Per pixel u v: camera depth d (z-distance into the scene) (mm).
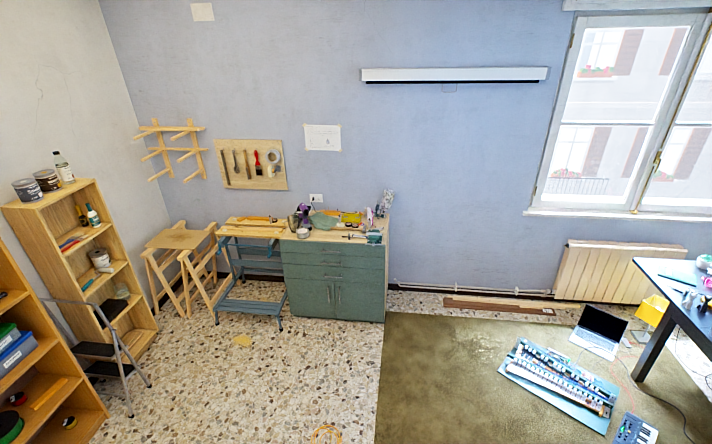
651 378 2614
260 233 3085
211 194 3297
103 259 2573
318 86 2689
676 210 2822
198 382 2688
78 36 2456
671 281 2412
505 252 3186
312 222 2967
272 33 2550
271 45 2590
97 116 2635
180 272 3596
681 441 2225
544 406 2443
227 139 2981
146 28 2647
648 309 2761
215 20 2557
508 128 2657
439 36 2420
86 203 2385
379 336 3038
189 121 2946
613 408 2403
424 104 2652
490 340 2954
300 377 2705
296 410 2475
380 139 2828
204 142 3045
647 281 2999
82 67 2496
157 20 2609
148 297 3253
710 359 1970
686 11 2238
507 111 2599
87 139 2560
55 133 2325
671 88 2414
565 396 2487
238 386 2650
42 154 2248
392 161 2905
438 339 2979
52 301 2176
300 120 2838
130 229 3002
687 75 2356
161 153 3153
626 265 2981
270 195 3218
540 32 2332
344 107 2741
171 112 2950
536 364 2669
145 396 2597
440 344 2933
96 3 2584
